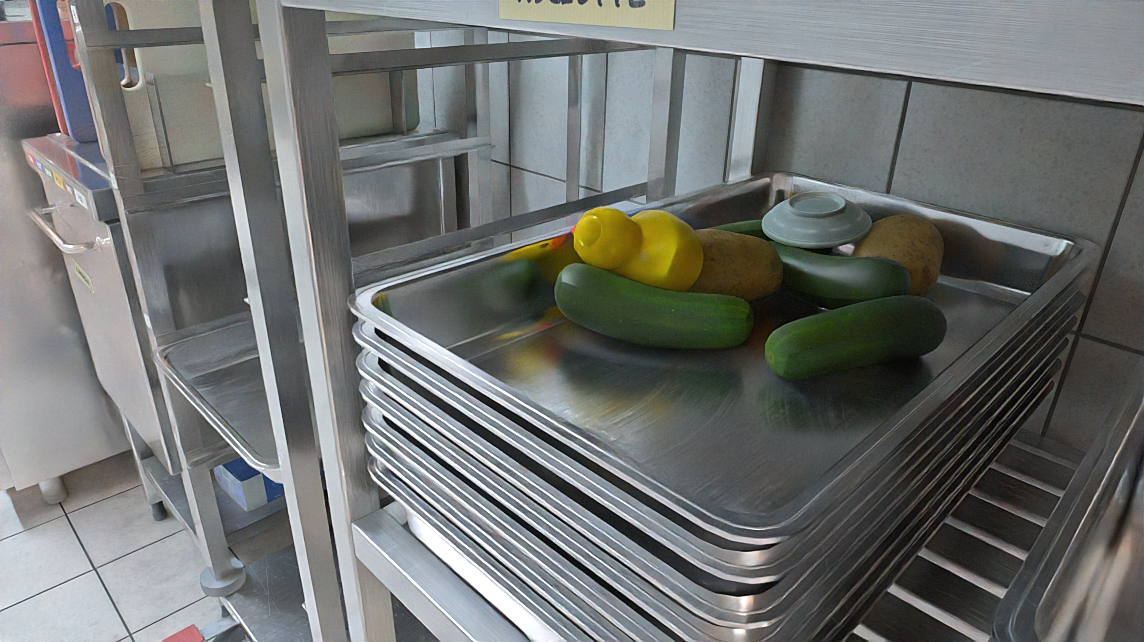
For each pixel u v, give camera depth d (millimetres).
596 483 344
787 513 296
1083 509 314
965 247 681
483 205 1165
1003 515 592
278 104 442
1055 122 632
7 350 1297
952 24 175
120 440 1490
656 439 453
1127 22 151
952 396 422
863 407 492
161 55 910
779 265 606
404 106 1132
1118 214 620
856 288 568
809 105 789
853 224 641
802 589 320
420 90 1287
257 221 552
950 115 692
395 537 554
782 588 320
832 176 794
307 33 426
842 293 580
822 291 597
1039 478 637
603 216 550
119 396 1182
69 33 1212
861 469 324
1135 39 151
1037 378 576
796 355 497
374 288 490
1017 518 589
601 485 343
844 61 196
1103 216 627
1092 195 628
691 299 536
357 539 567
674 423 469
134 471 1567
